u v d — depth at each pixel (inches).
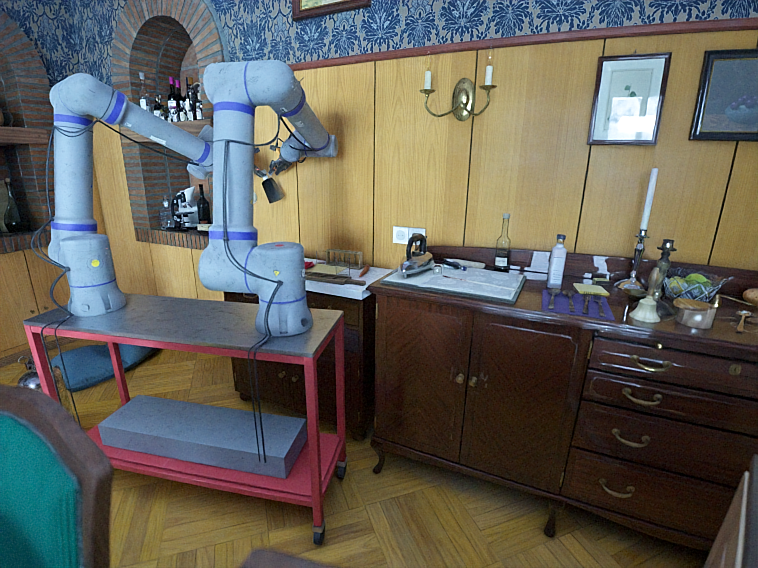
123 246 118.83
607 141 56.60
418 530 56.27
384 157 73.19
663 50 50.79
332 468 57.71
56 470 20.89
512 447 53.79
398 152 71.71
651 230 57.20
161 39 97.79
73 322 52.08
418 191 72.01
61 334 51.56
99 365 93.92
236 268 47.77
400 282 56.63
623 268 58.71
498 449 54.87
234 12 80.00
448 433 57.95
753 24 45.47
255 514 58.53
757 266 52.31
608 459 48.16
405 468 68.43
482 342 51.71
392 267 78.66
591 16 53.92
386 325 57.70
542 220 63.81
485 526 56.88
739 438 40.86
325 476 55.60
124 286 124.45
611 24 53.14
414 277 58.91
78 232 56.85
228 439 56.88
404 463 69.62
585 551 52.56
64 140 54.05
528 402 51.00
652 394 43.87
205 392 90.78
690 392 42.01
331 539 54.69
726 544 24.40
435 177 69.90
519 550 52.99
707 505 44.08
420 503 61.04
